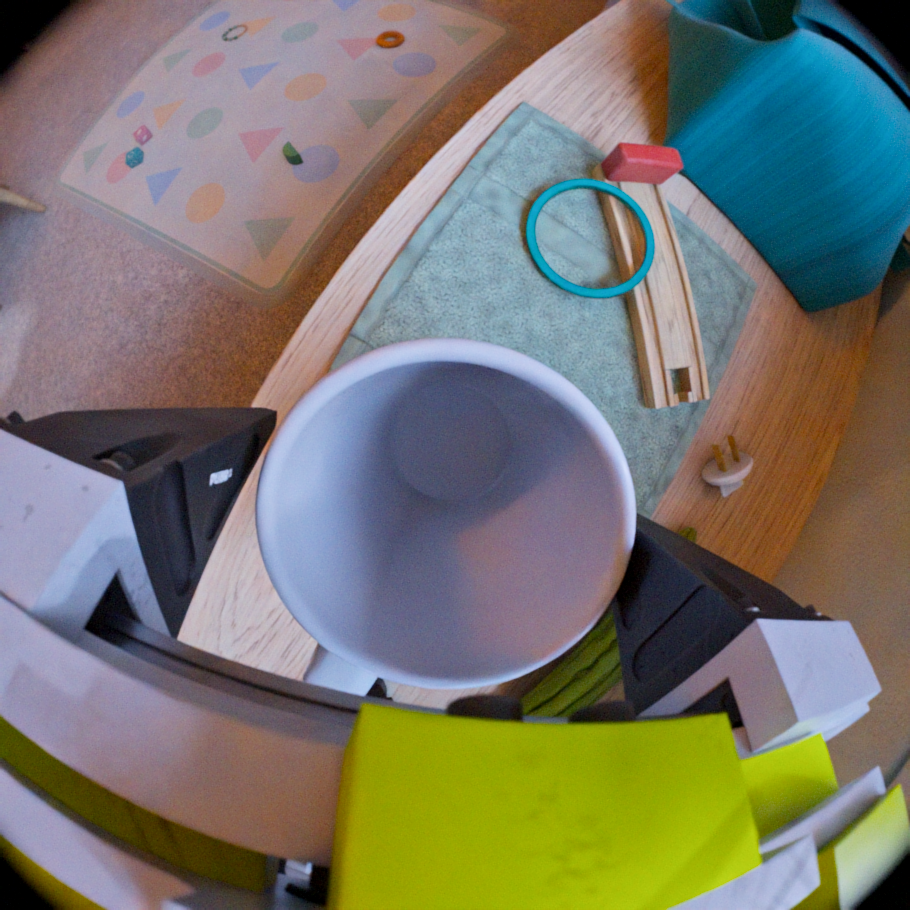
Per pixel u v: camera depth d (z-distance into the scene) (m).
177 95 0.633
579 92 0.193
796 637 0.051
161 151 0.665
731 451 0.216
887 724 0.108
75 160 0.616
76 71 0.515
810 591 0.230
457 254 0.202
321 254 0.765
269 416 0.096
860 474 0.229
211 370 0.779
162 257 0.725
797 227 0.174
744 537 0.247
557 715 0.214
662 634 0.075
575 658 0.222
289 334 0.785
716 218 0.213
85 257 0.692
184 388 0.778
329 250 0.766
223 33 0.601
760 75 0.107
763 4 0.108
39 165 0.591
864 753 0.111
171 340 0.759
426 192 0.199
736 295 0.218
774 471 0.242
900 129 0.072
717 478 0.211
